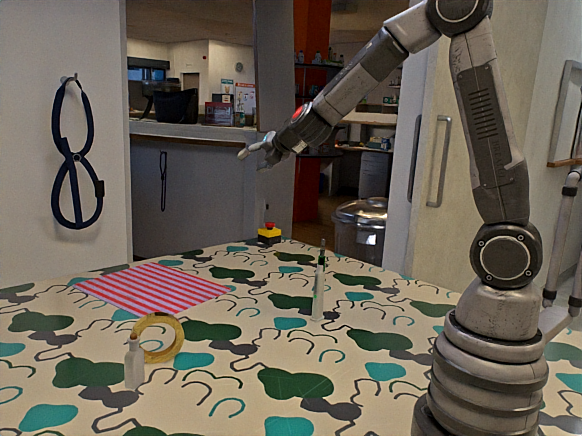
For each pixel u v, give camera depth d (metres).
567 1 2.565
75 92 1.659
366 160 6.710
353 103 0.765
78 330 1.119
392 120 7.108
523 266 0.660
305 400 0.895
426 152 1.729
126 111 1.803
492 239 0.673
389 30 0.702
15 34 1.497
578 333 1.237
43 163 1.632
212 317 1.221
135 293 1.341
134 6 8.551
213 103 3.226
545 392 0.963
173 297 1.327
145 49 13.275
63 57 1.609
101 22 1.673
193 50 12.866
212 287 1.413
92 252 1.821
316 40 4.984
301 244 1.911
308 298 1.373
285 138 0.836
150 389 0.905
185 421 0.820
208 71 12.529
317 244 4.505
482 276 0.690
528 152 2.619
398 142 1.921
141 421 0.814
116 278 1.446
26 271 1.664
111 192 1.826
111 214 1.844
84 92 1.629
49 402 0.853
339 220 2.599
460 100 0.675
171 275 1.493
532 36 2.202
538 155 2.746
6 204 1.577
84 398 0.869
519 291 0.675
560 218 0.855
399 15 0.694
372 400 0.905
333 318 1.251
